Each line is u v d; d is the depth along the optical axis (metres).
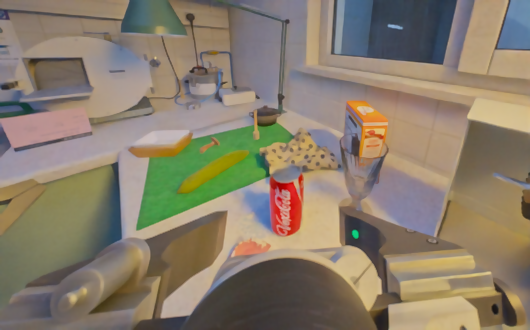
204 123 0.781
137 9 0.476
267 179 0.480
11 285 0.500
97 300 0.053
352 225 0.130
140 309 0.059
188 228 0.108
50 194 0.514
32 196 0.216
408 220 0.383
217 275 0.056
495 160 0.357
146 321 0.059
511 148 0.339
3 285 0.490
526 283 0.273
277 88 1.014
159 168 0.497
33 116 0.554
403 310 0.063
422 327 0.057
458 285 0.072
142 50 1.007
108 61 0.697
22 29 0.743
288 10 0.846
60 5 0.766
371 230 0.115
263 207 0.398
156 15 0.491
